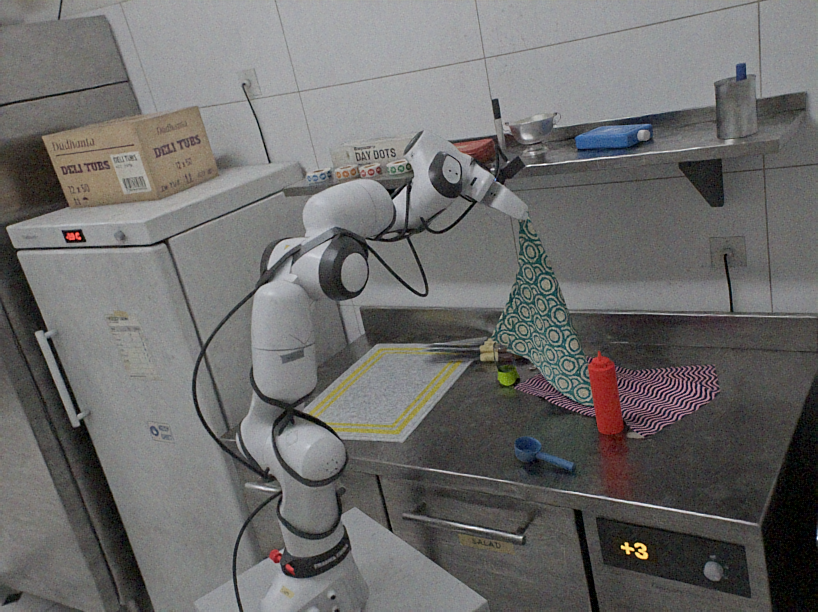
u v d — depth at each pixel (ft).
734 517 4.796
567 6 6.513
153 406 7.961
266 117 8.610
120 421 8.377
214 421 7.629
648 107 6.482
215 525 8.213
